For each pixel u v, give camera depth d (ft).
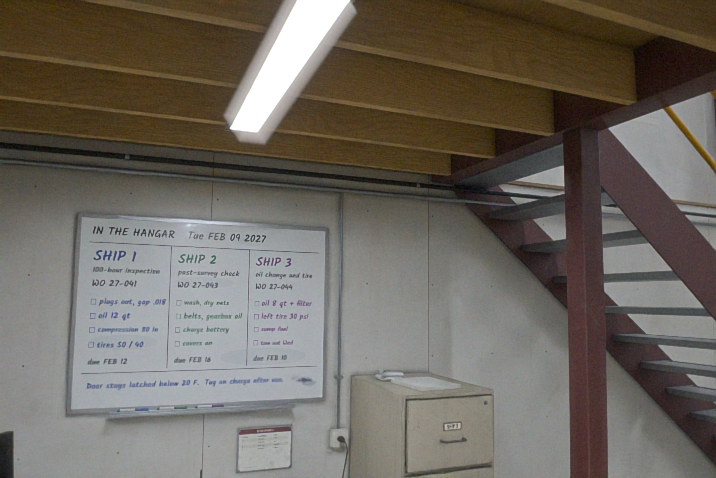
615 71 5.865
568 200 6.975
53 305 7.757
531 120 7.050
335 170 9.601
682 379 12.204
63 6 5.068
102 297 7.958
